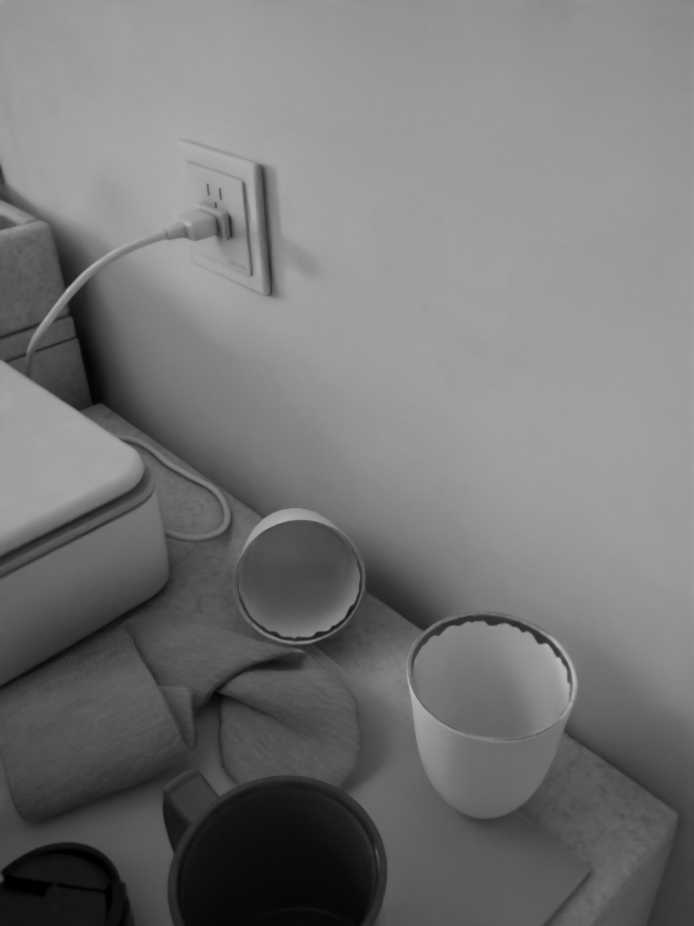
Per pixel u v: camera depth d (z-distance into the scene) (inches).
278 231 21.46
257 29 19.08
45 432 22.76
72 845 16.07
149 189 25.17
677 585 16.72
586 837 17.57
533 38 14.31
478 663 17.99
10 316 29.35
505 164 15.71
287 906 15.90
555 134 14.72
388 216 18.43
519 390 17.68
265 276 22.29
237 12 19.34
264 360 24.34
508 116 15.26
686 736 18.19
